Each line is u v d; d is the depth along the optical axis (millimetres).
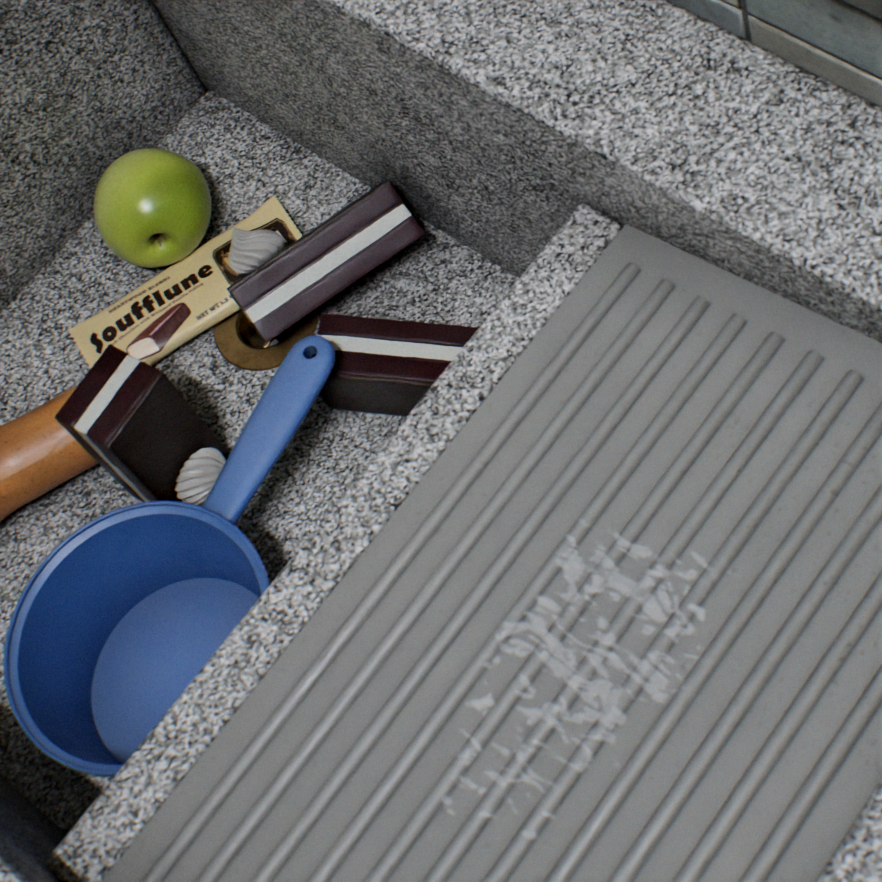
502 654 852
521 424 924
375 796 829
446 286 1188
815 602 813
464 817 813
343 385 1120
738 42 937
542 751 818
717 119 916
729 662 813
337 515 924
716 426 883
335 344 1122
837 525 833
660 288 940
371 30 996
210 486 1108
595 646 835
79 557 1060
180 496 1110
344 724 859
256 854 836
